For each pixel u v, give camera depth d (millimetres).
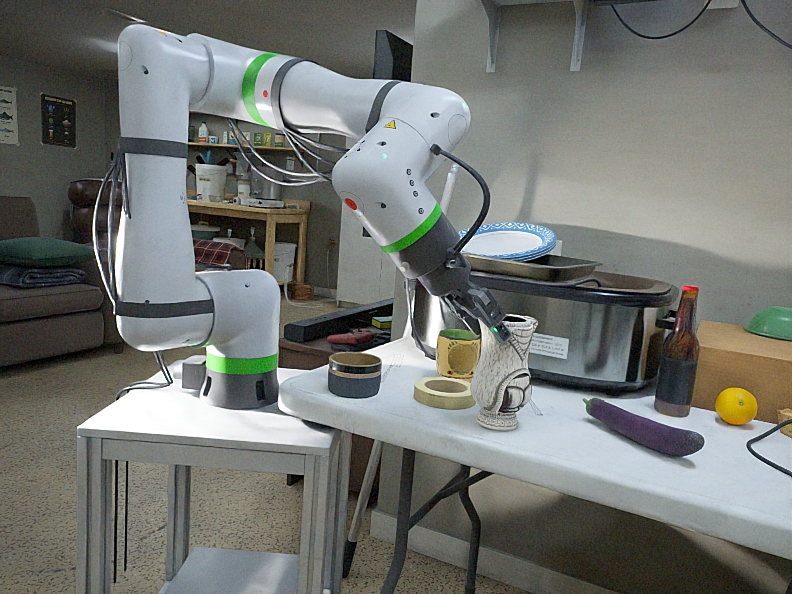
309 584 1093
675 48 1505
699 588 1626
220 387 1187
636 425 983
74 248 3491
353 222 5688
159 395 1226
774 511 806
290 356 2240
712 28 1468
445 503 1921
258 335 1182
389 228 851
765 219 1465
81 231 4335
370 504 2234
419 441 998
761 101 1443
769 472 929
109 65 6486
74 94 7162
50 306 3352
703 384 1199
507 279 1251
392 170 826
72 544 1883
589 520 1730
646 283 1418
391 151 830
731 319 1520
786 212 1446
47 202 7055
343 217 5728
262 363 1200
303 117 1026
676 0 1493
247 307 1150
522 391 983
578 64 1600
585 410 1139
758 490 864
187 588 1326
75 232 7010
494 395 975
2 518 1995
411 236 855
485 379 986
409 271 894
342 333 2423
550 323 1223
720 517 807
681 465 926
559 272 1250
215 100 1071
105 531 1105
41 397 3041
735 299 1511
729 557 1586
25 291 3292
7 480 2232
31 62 6694
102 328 3681
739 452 998
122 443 1054
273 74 1038
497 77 1698
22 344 3267
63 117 7082
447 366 1209
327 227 6361
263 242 6738
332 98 977
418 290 1398
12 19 4816
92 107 7378
